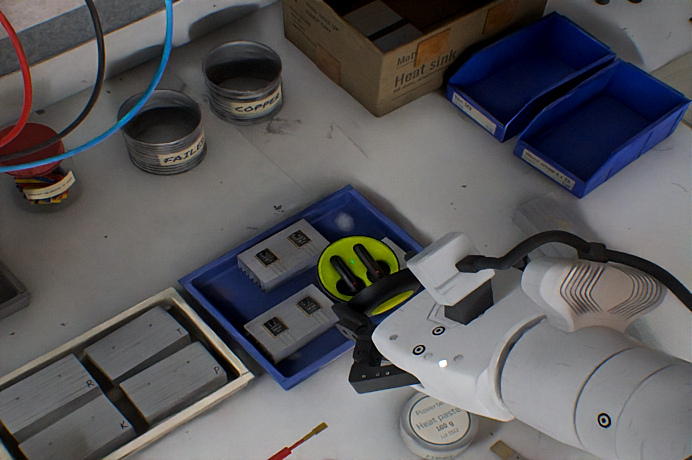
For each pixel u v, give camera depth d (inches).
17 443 39.39
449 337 23.11
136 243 44.98
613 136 48.95
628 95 49.40
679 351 42.49
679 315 43.49
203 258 44.60
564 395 20.10
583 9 54.22
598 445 19.60
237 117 48.54
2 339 42.11
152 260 44.48
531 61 51.74
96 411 38.96
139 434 39.66
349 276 28.72
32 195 44.09
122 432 38.49
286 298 43.33
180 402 39.70
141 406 39.10
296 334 41.04
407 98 49.68
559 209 45.19
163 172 46.92
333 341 42.17
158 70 22.64
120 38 48.89
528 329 22.27
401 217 46.14
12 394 39.32
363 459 39.40
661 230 46.03
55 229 45.32
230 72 50.29
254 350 40.75
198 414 40.33
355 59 47.51
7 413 38.87
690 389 18.54
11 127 43.68
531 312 22.73
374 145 48.58
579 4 54.44
